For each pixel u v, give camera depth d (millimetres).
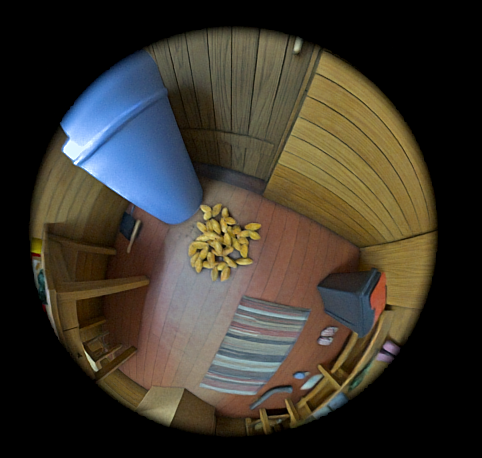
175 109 426
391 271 312
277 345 594
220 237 746
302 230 819
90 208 443
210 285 721
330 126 208
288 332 623
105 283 326
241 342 610
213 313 673
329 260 762
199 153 835
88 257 478
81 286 176
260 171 821
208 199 865
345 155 267
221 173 931
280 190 711
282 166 518
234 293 711
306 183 543
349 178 342
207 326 645
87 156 105
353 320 333
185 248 776
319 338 573
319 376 403
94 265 547
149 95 119
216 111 431
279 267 754
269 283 728
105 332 458
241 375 505
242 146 630
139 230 782
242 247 713
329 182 443
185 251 771
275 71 146
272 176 623
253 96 300
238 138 577
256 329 639
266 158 675
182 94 319
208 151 787
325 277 729
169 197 515
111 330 519
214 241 690
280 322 649
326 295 617
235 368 532
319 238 805
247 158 742
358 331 253
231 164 866
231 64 149
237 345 602
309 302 685
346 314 403
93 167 152
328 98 120
